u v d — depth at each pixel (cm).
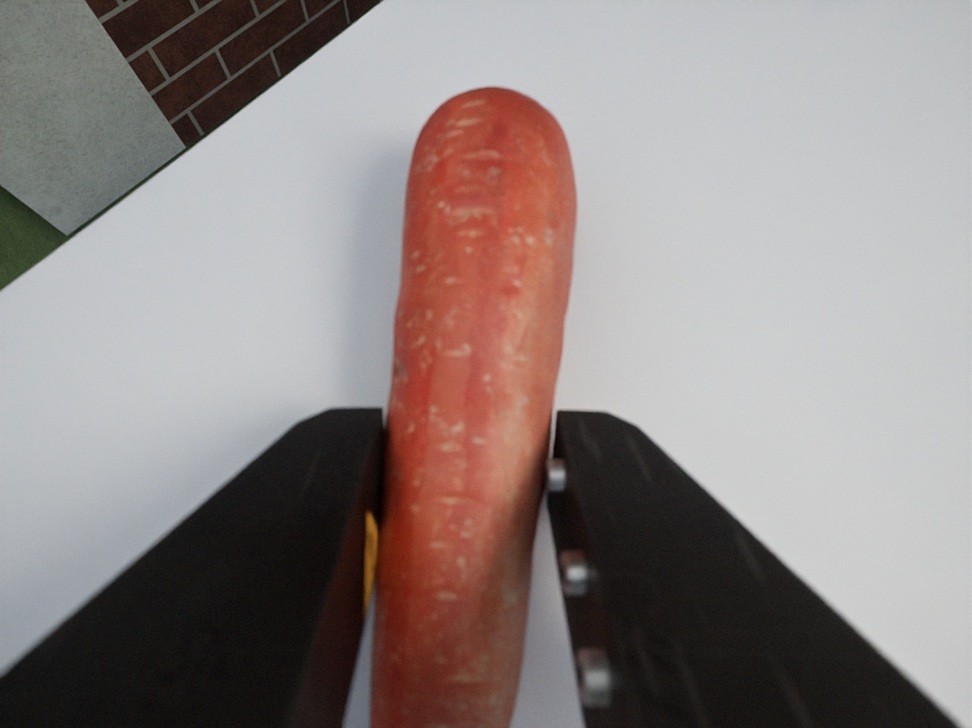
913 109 17.3
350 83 15.6
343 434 9.5
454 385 9.4
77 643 6.0
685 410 13.5
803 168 16.2
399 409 9.9
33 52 82.7
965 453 13.8
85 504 11.6
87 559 11.2
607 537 7.6
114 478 11.8
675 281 14.6
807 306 14.7
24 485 11.6
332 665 6.9
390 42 16.2
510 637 9.0
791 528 12.8
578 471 8.9
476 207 10.0
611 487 8.5
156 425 12.2
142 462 11.9
